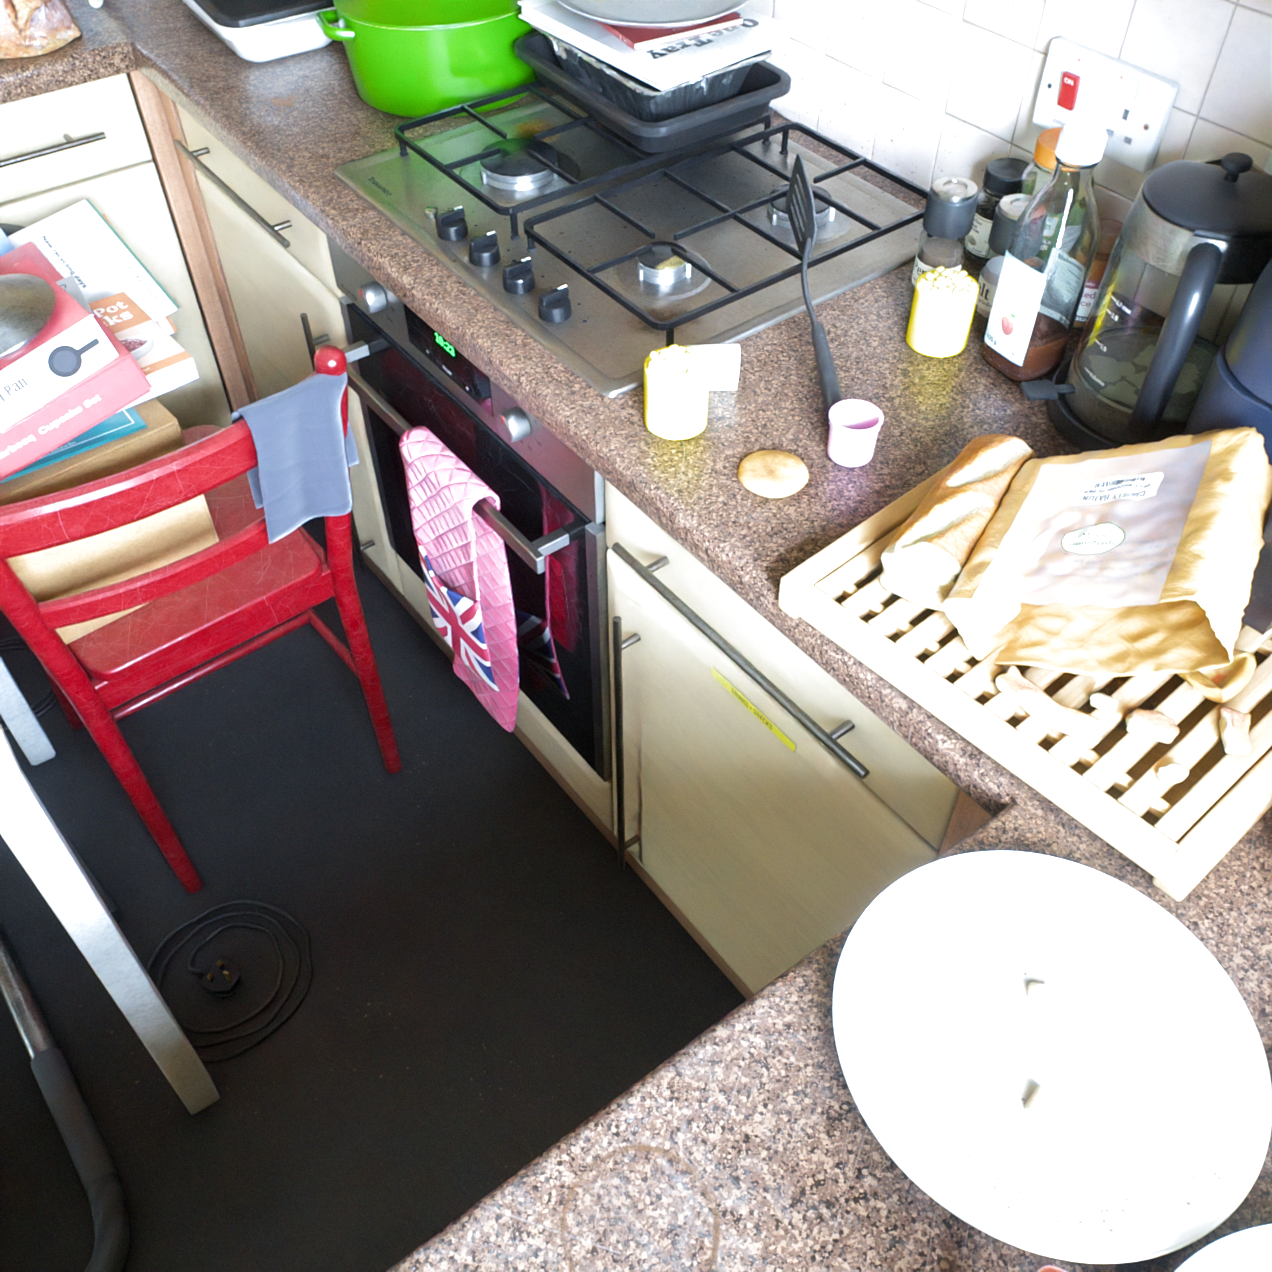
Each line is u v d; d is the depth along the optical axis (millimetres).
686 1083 752
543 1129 1637
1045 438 1176
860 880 1206
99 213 1833
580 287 1357
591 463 1203
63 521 1340
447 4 1558
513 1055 1706
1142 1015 773
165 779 2029
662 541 1221
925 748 956
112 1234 1519
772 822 1308
